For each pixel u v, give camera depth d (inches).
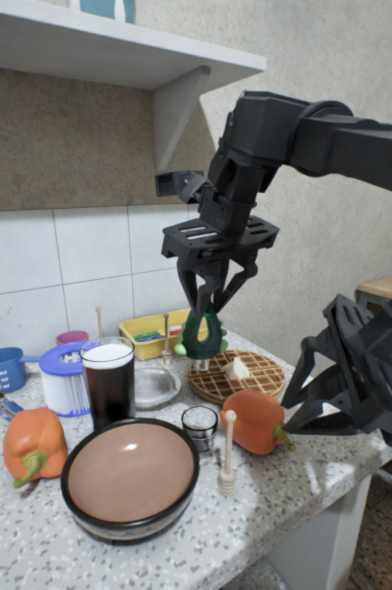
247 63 21.27
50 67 21.25
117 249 28.63
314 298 45.67
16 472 15.43
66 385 20.31
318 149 7.52
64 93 23.72
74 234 26.42
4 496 15.55
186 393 23.05
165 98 25.13
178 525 14.21
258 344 42.18
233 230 13.67
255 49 30.64
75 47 18.11
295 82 34.03
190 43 19.04
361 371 9.32
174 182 14.62
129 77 23.36
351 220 45.23
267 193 36.13
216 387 22.52
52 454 15.95
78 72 22.25
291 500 15.30
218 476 16.56
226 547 13.35
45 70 21.82
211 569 12.66
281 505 15.06
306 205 39.82
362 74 38.73
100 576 12.38
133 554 13.11
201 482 16.23
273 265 39.68
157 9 25.39
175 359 27.47
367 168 6.32
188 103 22.88
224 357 26.42
